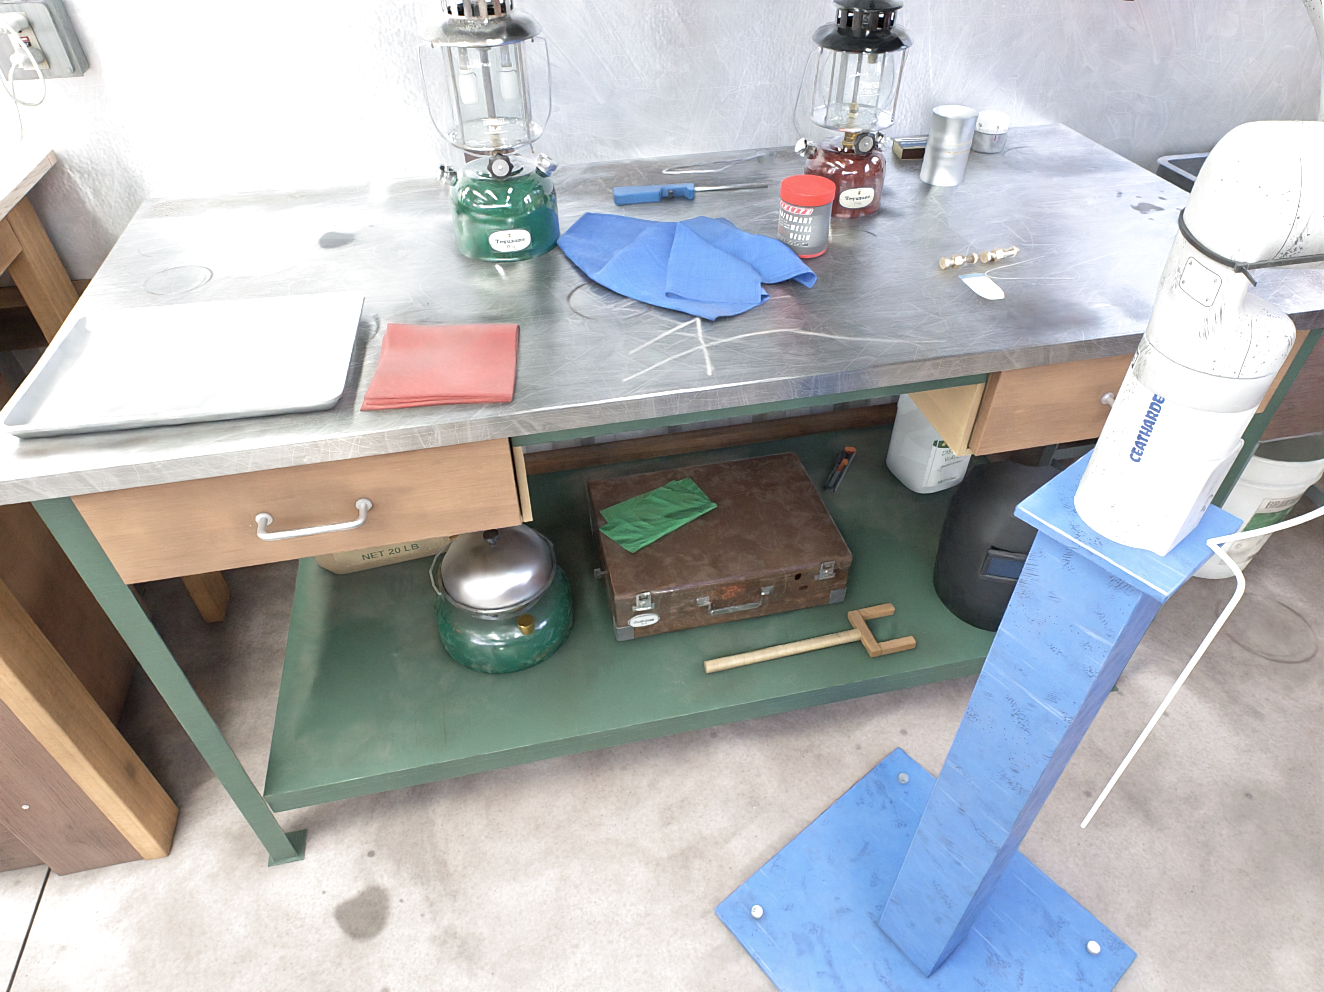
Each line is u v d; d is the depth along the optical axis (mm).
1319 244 523
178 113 1309
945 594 1592
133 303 1101
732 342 1019
